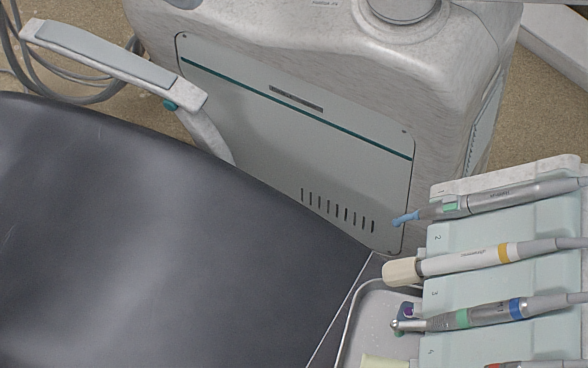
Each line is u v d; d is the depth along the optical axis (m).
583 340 1.266
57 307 2.036
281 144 2.295
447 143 2.030
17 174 2.231
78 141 2.222
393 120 2.055
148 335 2.000
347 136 2.163
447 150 2.047
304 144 2.255
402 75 1.941
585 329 1.272
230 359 1.996
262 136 2.306
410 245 2.352
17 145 2.257
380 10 1.917
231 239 2.087
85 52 2.152
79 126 2.232
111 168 2.178
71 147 2.223
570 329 1.251
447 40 1.939
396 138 2.093
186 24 2.128
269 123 2.257
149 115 2.759
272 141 2.302
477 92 1.987
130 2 2.169
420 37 1.934
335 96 2.083
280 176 2.392
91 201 2.153
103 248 2.086
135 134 2.198
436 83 1.921
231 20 2.077
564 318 1.255
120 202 2.136
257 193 2.137
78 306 2.031
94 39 2.166
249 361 2.000
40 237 2.137
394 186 2.217
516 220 1.352
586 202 1.344
